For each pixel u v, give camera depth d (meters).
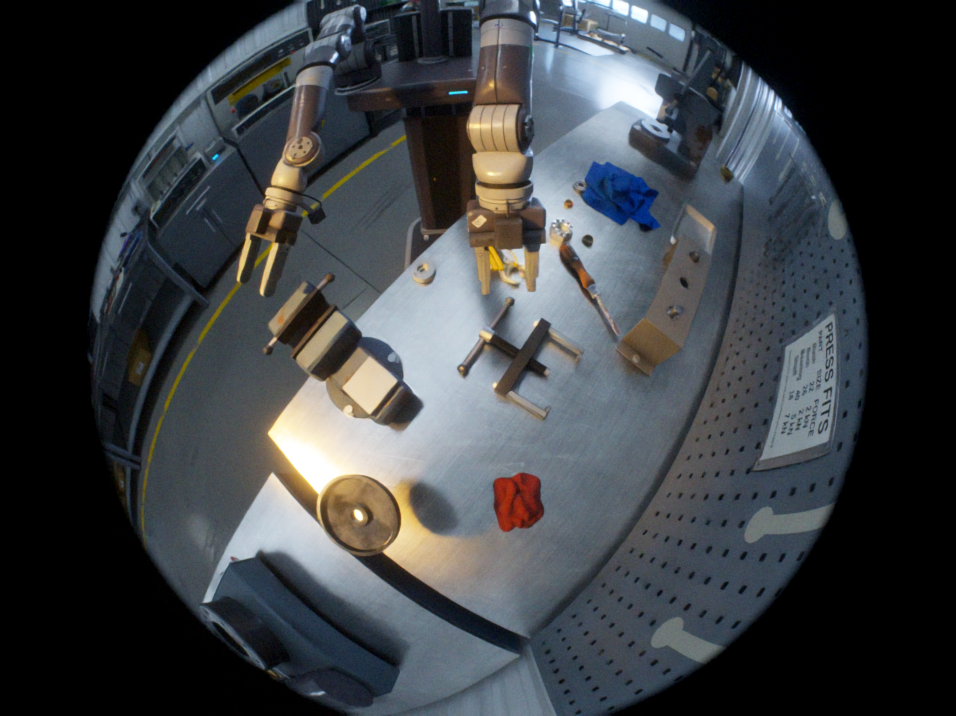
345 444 0.540
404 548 0.479
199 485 1.238
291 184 0.379
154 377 1.451
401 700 0.301
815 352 0.216
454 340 0.606
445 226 1.441
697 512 0.329
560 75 2.706
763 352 0.383
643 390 0.575
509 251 0.647
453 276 0.650
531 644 0.373
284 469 1.336
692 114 0.619
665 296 0.520
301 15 0.731
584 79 2.715
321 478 0.516
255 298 1.651
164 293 1.473
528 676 0.316
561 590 0.449
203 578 0.947
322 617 0.404
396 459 0.534
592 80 2.728
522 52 0.246
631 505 0.502
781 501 0.168
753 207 0.657
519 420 0.559
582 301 0.635
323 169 2.006
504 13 0.207
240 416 1.412
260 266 1.729
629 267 0.666
